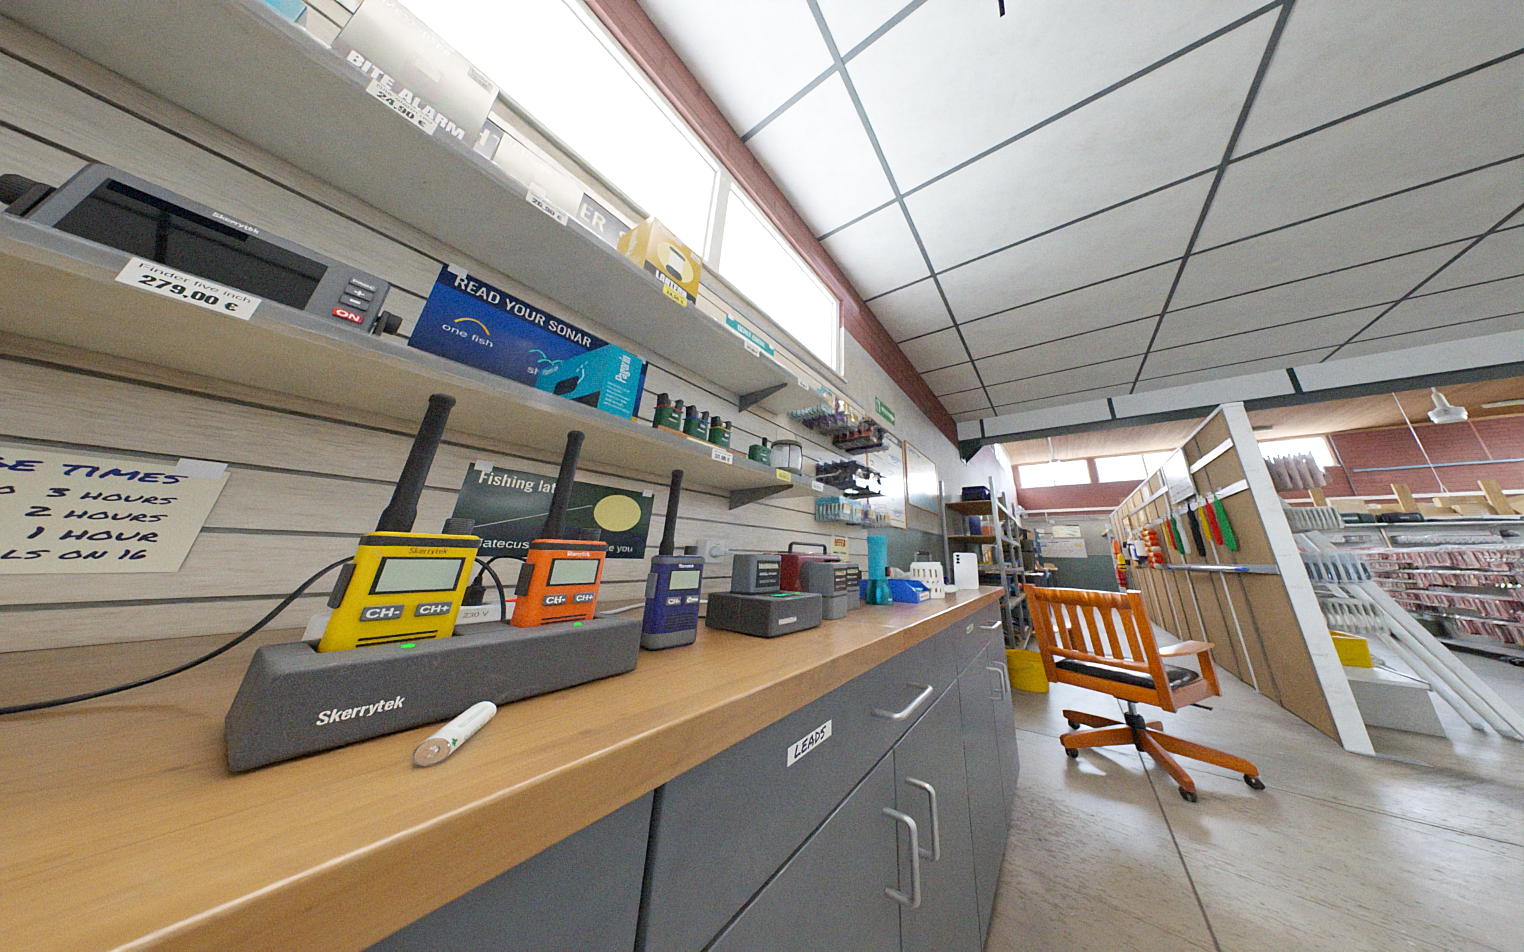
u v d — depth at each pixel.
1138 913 0.877
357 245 0.563
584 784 0.184
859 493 1.706
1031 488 11.142
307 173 0.533
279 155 0.511
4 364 0.357
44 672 0.292
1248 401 3.299
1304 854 1.069
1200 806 1.272
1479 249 1.997
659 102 1.234
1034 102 1.402
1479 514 6.087
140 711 0.228
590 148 1.034
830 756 0.395
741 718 0.274
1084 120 1.456
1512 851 1.099
